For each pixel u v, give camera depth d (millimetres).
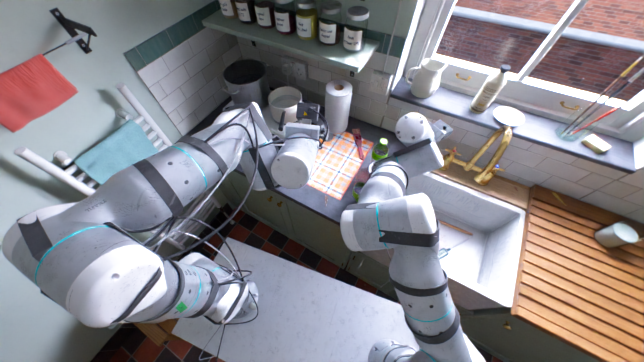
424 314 468
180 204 405
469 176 1132
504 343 1168
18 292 944
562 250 914
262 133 567
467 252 1183
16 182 805
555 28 807
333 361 875
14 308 955
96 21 808
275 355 891
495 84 880
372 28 933
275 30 1019
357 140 1221
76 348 1284
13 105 620
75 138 893
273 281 1027
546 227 963
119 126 1006
